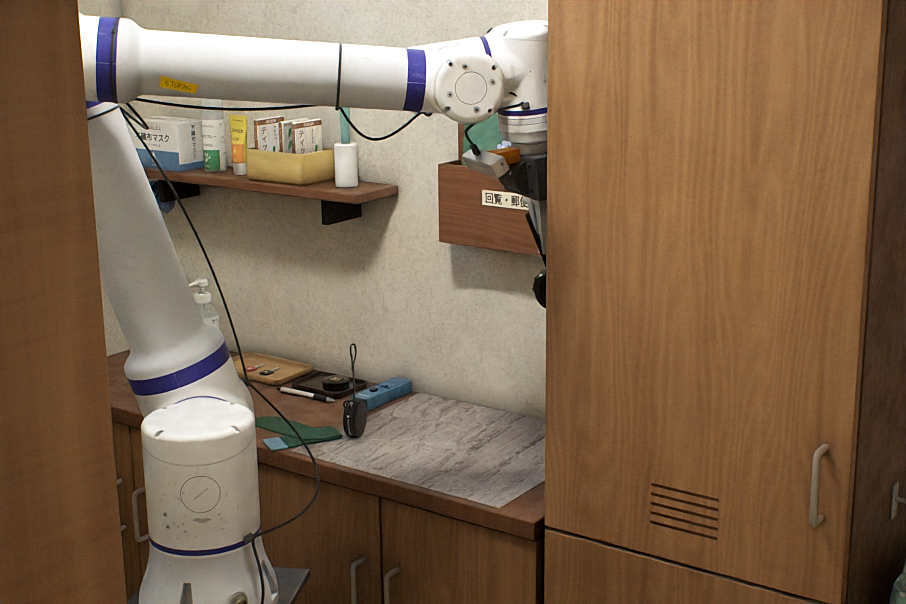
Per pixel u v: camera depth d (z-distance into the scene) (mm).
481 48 1921
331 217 2609
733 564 1884
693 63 1756
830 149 1672
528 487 2205
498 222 2400
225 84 1744
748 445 1830
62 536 411
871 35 1611
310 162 2613
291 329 2879
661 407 1899
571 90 1874
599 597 2036
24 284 386
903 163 1748
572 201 1912
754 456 1828
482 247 2433
